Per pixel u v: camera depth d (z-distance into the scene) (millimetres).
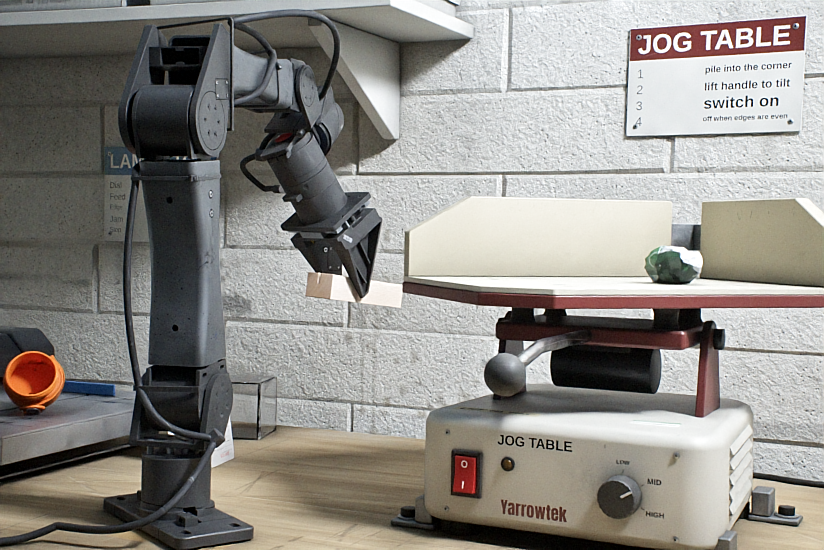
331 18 1495
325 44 1510
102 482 1333
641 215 1334
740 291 1099
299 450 1530
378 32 1592
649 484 1024
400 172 1688
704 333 1130
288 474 1382
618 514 1014
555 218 1299
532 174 1607
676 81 1516
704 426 1064
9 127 1984
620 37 1548
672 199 1526
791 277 1189
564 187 1586
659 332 1098
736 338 1497
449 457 1103
